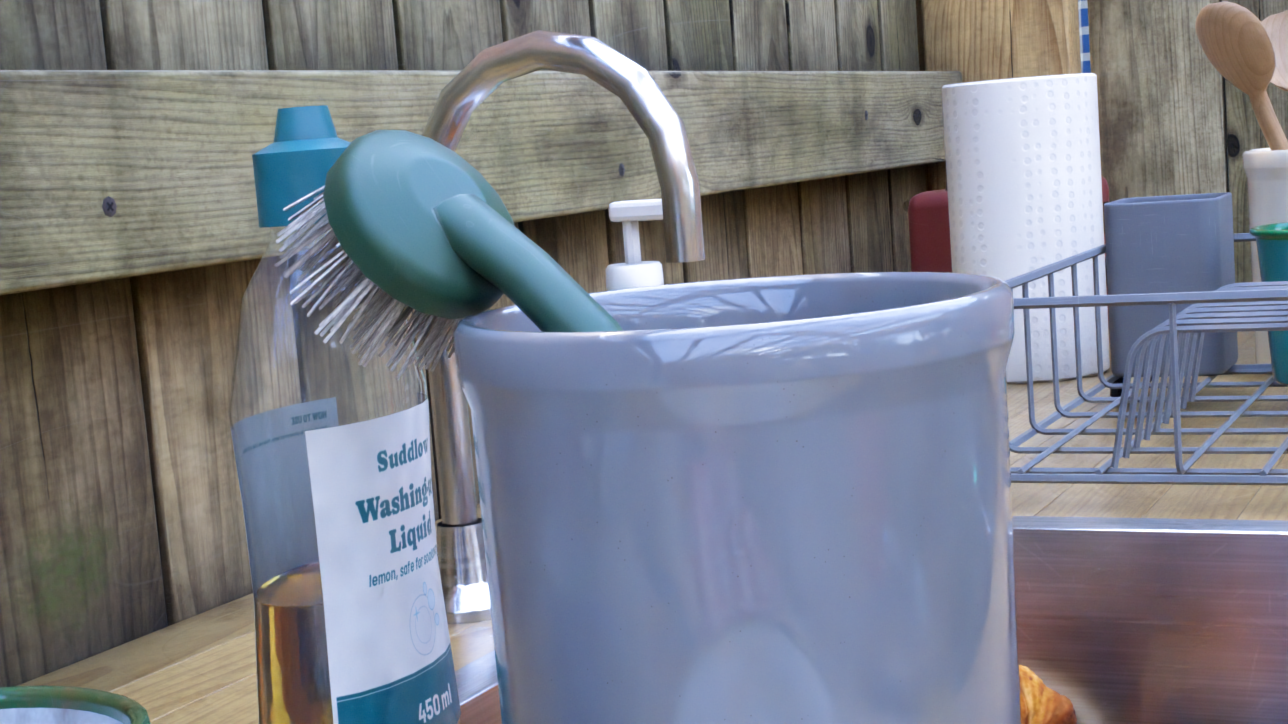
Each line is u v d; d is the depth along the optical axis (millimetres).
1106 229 1255
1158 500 967
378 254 458
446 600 827
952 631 415
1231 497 959
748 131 1379
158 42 867
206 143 833
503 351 413
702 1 1411
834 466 397
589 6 1255
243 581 917
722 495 395
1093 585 906
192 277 886
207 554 893
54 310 807
